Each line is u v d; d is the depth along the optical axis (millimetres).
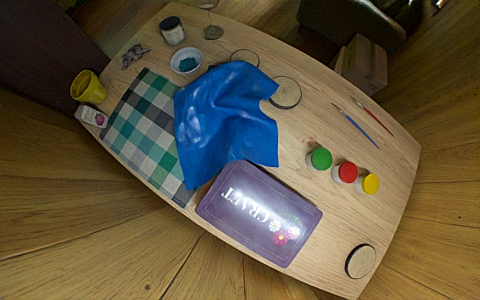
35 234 99
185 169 415
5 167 112
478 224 142
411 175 415
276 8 1439
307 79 469
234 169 346
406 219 389
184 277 224
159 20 522
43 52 277
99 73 527
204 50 489
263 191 338
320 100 457
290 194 337
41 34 240
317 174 422
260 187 340
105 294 111
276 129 434
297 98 441
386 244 379
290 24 1395
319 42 1357
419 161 442
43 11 204
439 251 218
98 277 124
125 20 1456
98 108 461
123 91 469
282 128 443
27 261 69
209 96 428
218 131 436
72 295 82
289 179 421
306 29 1385
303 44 1348
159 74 475
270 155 424
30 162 168
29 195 127
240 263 384
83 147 389
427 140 433
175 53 445
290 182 419
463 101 284
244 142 384
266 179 342
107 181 342
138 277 167
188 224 439
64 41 322
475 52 215
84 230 169
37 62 274
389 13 738
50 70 330
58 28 278
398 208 398
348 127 443
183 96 398
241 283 292
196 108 397
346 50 984
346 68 909
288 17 1414
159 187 418
